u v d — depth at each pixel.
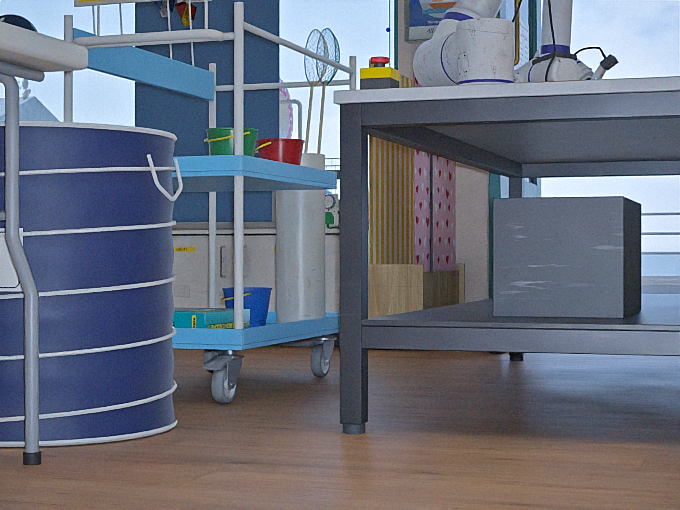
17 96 2.218
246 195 5.145
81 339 2.430
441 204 5.218
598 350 2.426
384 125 2.566
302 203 3.751
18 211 2.222
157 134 2.566
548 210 2.666
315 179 3.514
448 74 3.521
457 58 3.445
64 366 2.412
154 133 2.553
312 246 3.761
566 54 3.559
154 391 2.570
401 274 4.829
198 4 5.215
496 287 2.701
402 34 5.576
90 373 2.434
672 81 2.371
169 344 2.655
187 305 5.092
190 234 5.149
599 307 2.632
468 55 3.401
